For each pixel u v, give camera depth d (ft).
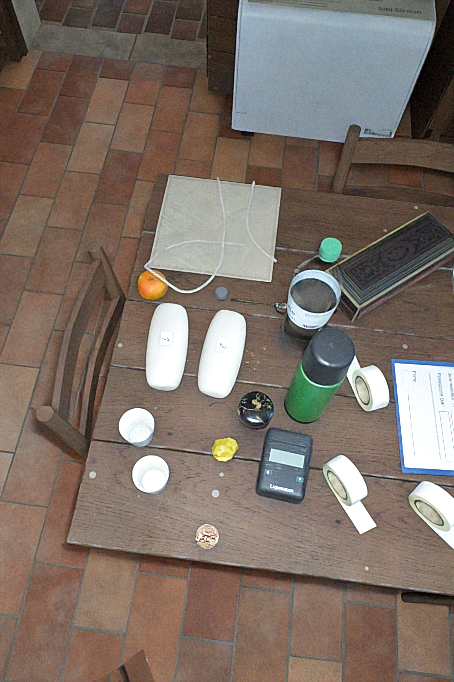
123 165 7.457
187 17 9.033
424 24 6.009
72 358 3.029
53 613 4.925
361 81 6.618
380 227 3.969
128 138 7.697
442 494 2.829
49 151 7.525
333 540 2.954
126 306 3.579
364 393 3.303
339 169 3.964
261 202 4.028
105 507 2.987
